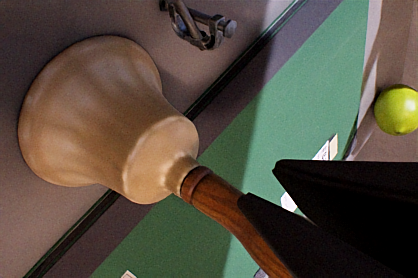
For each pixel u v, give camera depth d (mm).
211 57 258
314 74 362
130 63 192
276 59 300
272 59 296
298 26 302
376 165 55
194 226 324
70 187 219
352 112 494
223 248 389
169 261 320
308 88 366
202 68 256
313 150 452
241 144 321
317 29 327
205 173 164
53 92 174
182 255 332
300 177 65
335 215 64
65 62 175
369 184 53
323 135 454
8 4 152
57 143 179
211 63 261
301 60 331
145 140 163
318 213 70
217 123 280
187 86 253
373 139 953
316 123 421
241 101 290
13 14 155
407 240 52
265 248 137
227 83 268
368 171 55
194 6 226
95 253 245
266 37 284
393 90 548
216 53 260
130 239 266
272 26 289
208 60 257
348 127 510
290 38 301
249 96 295
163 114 172
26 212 204
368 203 53
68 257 228
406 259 56
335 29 352
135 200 176
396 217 50
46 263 224
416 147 861
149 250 290
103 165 172
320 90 389
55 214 220
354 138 552
